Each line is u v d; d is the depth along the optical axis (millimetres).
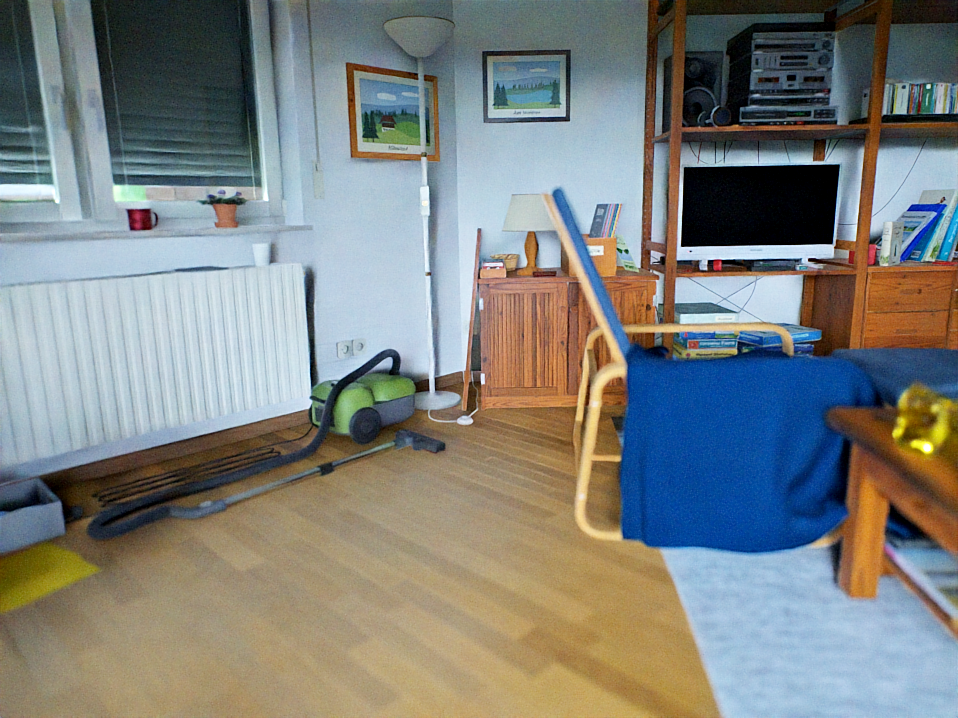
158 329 2447
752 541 1813
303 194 2923
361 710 1304
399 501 2230
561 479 2384
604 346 3139
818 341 3503
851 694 1314
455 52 3406
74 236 2267
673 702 1310
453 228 3560
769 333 3185
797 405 1790
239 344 2672
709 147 3509
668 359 1839
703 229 3141
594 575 1763
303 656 1465
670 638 1502
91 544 1978
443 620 1583
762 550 1788
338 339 3147
